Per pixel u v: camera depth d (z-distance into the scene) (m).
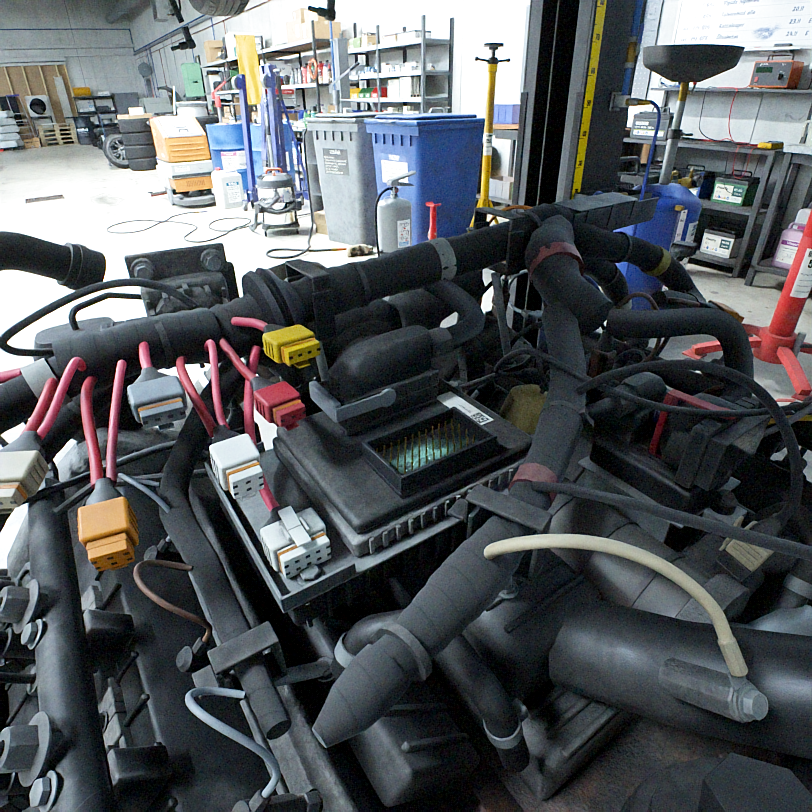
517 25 5.004
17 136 17.054
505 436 0.349
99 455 0.264
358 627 0.273
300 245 4.488
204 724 0.263
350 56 7.551
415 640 0.206
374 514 0.287
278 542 0.274
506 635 0.283
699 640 0.254
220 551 0.369
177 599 0.339
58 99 18.675
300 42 7.109
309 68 7.423
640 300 2.520
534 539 0.203
